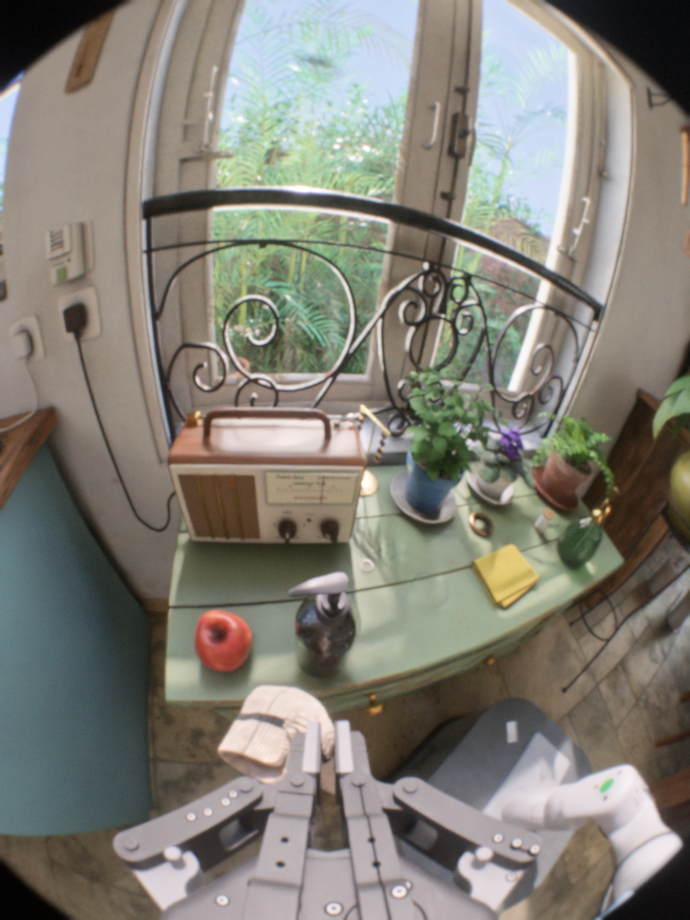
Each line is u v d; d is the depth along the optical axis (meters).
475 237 0.402
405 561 0.475
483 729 0.472
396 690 0.462
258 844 0.401
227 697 0.292
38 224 0.195
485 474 0.538
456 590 0.440
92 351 0.370
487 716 0.494
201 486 0.368
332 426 0.430
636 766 0.384
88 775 0.253
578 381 0.663
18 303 0.255
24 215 0.169
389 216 0.370
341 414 0.727
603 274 0.487
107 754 0.344
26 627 0.261
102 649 0.483
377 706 0.386
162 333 0.503
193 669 0.308
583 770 0.332
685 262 0.363
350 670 0.339
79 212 0.222
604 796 0.136
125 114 0.146
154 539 0.672
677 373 0.738
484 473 0.540
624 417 0.815
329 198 0.338
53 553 0.380
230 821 0.053
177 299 0.470
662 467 0.662
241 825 0.060
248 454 0.365
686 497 0.361
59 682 0.299
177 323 0.500
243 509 0.401
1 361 0.293
